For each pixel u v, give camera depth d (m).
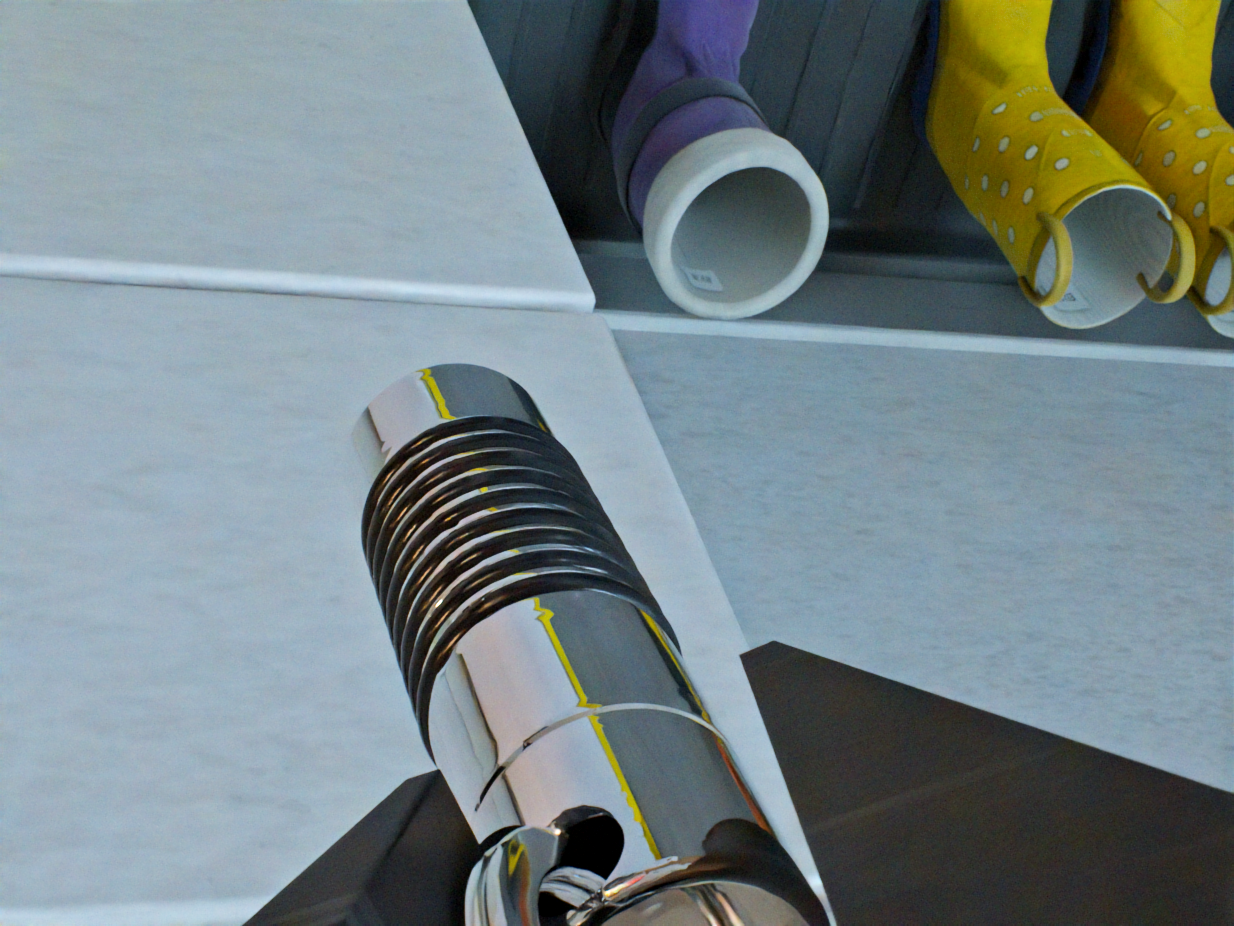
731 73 0.996
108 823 0.240
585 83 1.093
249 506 0.297
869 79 1.139
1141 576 1.048
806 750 0.061
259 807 0.248
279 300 0.345
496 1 1.047
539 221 0.392
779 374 1.130
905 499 1.054
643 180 0.969
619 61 1.057
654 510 0.321
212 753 0.253
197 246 0.353
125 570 0.278
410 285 0.361
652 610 0.089
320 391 0.326
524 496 0.094
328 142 0.398
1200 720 0.957
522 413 0.106
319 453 0.312
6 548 0.276
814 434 1.086
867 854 0.051
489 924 0.058
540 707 0.079
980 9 1.062
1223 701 0.974
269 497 0.299
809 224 0.957
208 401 0.316
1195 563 1.072
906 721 0.060
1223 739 0.949
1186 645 1.006
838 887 0.050
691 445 1.047
